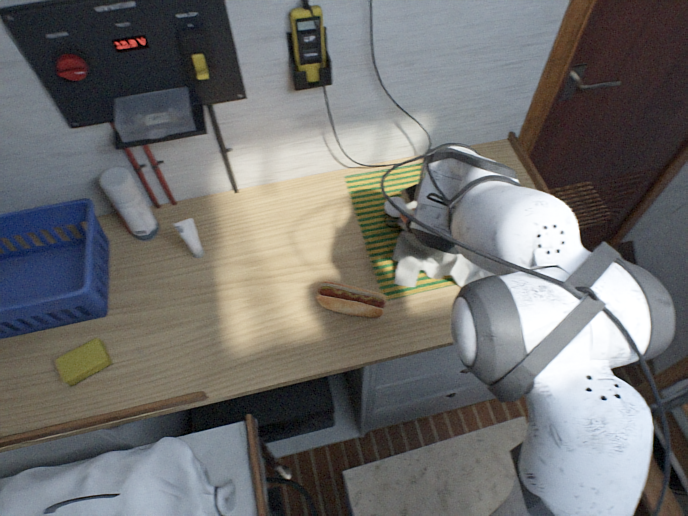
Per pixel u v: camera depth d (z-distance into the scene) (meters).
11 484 0.867
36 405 0.975
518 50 1.120
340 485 1.641
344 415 1.726
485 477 0.935
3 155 1.015
